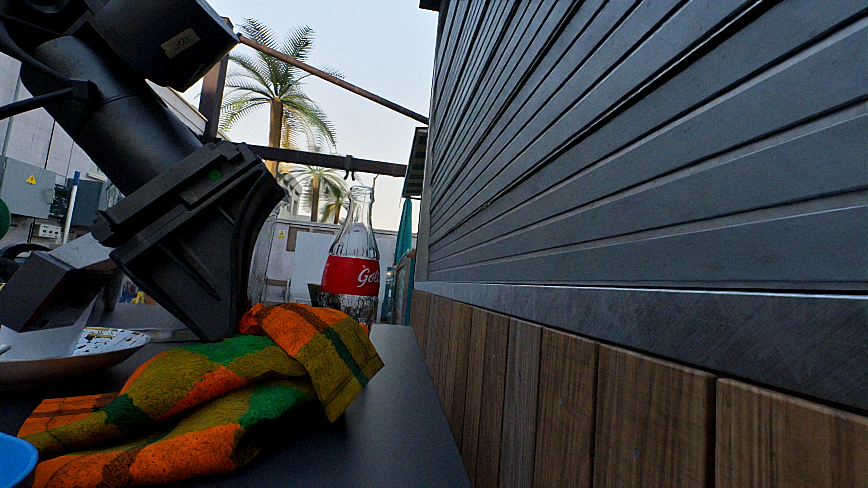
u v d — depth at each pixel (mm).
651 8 350
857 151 190
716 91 279
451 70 1585
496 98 864
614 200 393
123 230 218
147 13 218
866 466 124
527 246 620
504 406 465
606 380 268
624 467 240
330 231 9505
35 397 235
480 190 969
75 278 225
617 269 375
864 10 193
